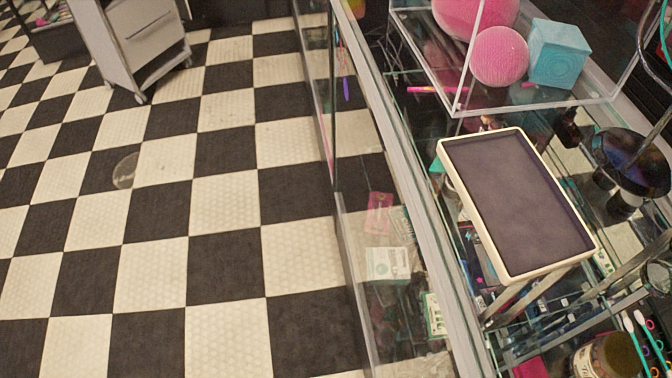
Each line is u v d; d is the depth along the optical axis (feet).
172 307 4.094
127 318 3.998
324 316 4.008
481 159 1.268
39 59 7.959
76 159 5.653
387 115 1.434
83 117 6.333
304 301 4.125
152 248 4.589
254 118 6.039
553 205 1.134
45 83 7.215
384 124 1.403
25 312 3.987
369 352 2.871
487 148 1.299
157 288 4.243
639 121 1.396
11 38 9.031
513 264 1.015
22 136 6.130
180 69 7.065
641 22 1.037
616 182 1.182
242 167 5.391
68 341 3.786
